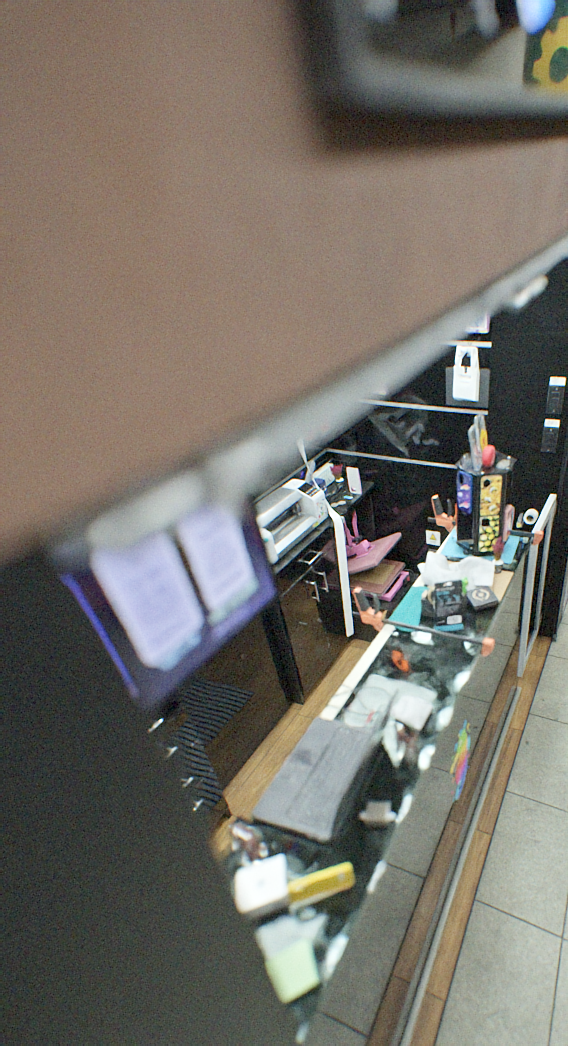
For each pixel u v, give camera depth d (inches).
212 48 12.28
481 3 20.31
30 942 12.46
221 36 12.45
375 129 17.97
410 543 132.36
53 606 11.53
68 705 11.72
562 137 38.23
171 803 15.95
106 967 14.62
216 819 93.18
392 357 23.12
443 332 27.79
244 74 13.08
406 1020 74.24
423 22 17.05
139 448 11.80
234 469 14.64
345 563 118.69
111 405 11.12
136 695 13.87
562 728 110.42
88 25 10.14
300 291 15.74
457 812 81.24
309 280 16.04
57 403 10.24
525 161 32.15
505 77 23.49
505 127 28.26
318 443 121.83
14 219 9.40
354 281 18.17
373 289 19.35
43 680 11.14
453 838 82.16
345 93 14.50
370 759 55.99
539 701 116.28
